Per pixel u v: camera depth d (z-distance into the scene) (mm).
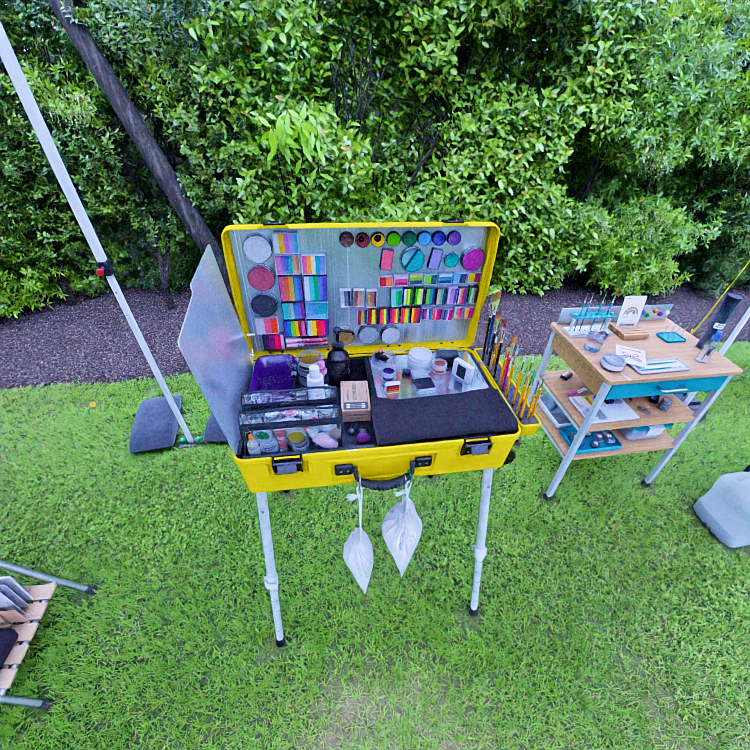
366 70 2658
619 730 1117
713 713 1146
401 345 1242
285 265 1020
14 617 1155
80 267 3236
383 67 2690
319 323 1141
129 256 3246
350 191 2619
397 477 953
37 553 1477
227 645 1263
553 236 2941
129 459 1880
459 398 1014
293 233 965
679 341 1538
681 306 3490
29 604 1224
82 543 1522
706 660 1264
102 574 1434
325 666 1228
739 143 2871
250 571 1470
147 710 1122
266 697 1164
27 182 2664
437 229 1033
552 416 1758
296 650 1270
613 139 2850
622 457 1985
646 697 1183
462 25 2336
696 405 2348
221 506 1699
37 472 1783
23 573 1239
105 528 1590
